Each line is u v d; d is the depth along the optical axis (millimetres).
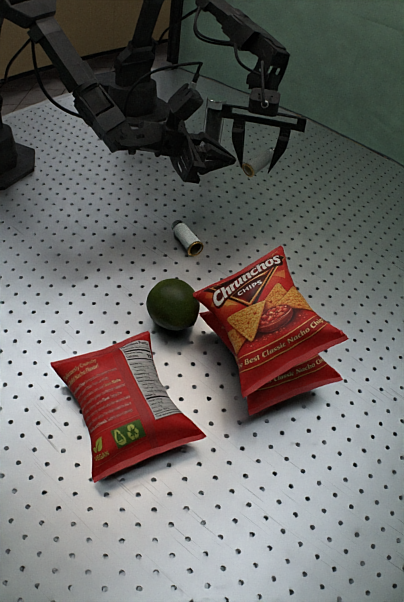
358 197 916
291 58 1090
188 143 659
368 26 893
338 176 962
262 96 570
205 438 507
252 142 1029
